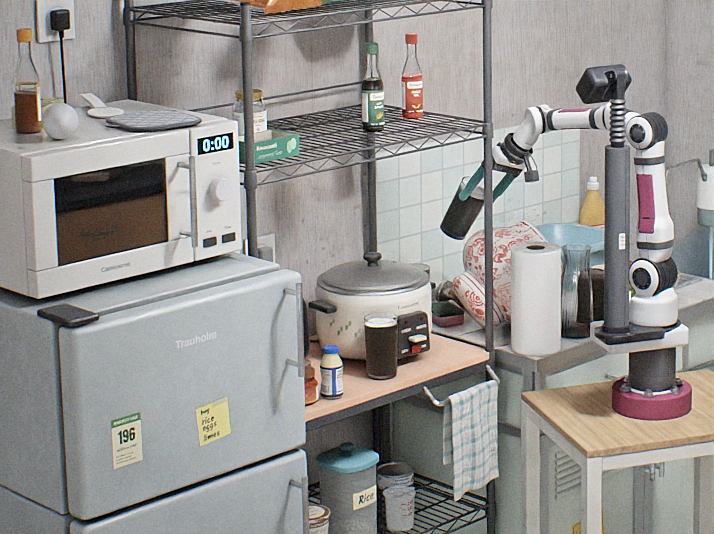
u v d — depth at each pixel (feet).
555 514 13.284
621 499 13.871
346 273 12.876
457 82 14.447
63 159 10.014
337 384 12.040
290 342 10.777
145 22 12.113
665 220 12.251
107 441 9.841
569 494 13.382
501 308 13.382
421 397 13.801
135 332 9.908
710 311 14.560
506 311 13.366
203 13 11.554
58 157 9.988
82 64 11.772
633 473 13.949
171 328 10.093
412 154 14.152
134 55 11.922
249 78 11.109
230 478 10.550
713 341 14.656
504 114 14.906
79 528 9.828
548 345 12.975
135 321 9.903
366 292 12.650
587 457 11.740
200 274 10.688
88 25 11.774
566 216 15.643
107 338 9.771
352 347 12.706
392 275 12.835
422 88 12.944
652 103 16.383
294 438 10.883
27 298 10.178
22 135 10.452
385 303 12.648
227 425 10.473
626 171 11.980
